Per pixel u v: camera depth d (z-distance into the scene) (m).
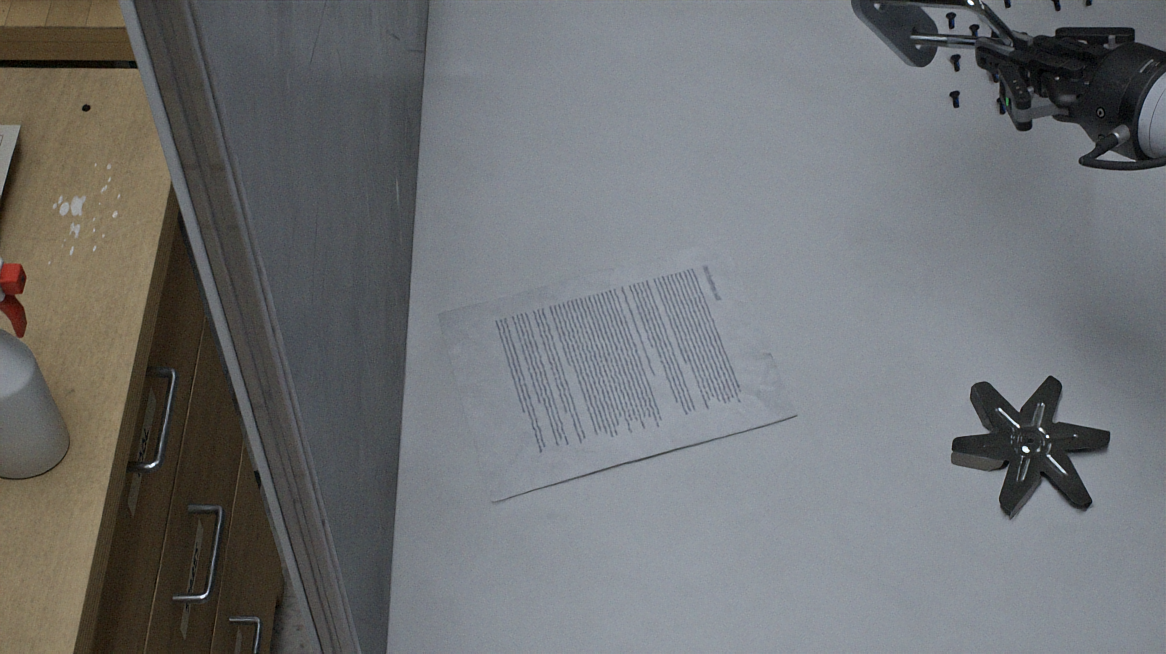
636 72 1.814
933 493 1.514
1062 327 1.617
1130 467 1.528
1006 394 1.574
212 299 0.815
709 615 1.447
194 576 1.738
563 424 1.558
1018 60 1.271
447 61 1.825
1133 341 1.607
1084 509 1.503
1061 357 1.597
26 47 1.663
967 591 1.458
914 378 1.585
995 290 1.643
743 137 1.759
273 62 0.960
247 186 0.883
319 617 1.064
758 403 1.569
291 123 1.015
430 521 1.501
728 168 1.735
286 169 0.996
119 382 1.403
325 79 1.146
